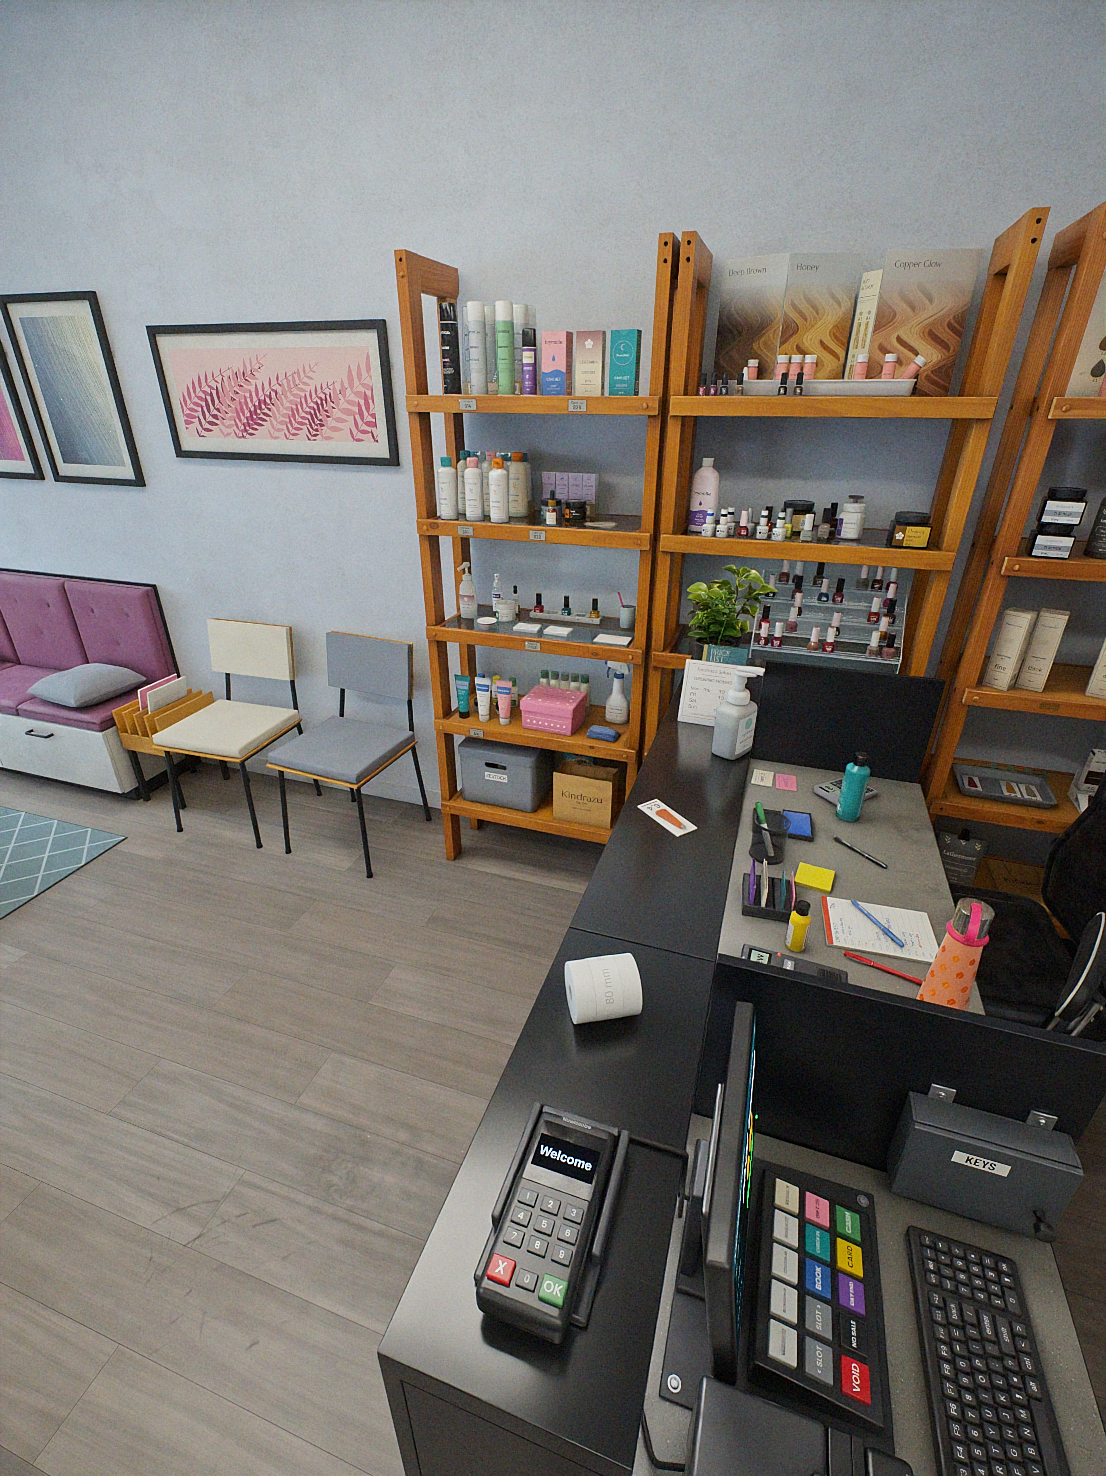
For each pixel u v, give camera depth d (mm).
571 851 2847
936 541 1947
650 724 2228
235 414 2603
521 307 1953
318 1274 1482
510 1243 561
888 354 1666
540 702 2361
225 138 2204
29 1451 1238
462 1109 1821
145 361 2644
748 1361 758
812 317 1829
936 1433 707
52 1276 1479
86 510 3062
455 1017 2088
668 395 2007
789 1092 955
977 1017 818
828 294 1806
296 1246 1530
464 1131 1767
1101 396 1542
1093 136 1596
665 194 1898
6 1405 1293
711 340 2011
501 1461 545
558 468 2313
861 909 1422
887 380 1664
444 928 2435
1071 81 1571
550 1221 575
